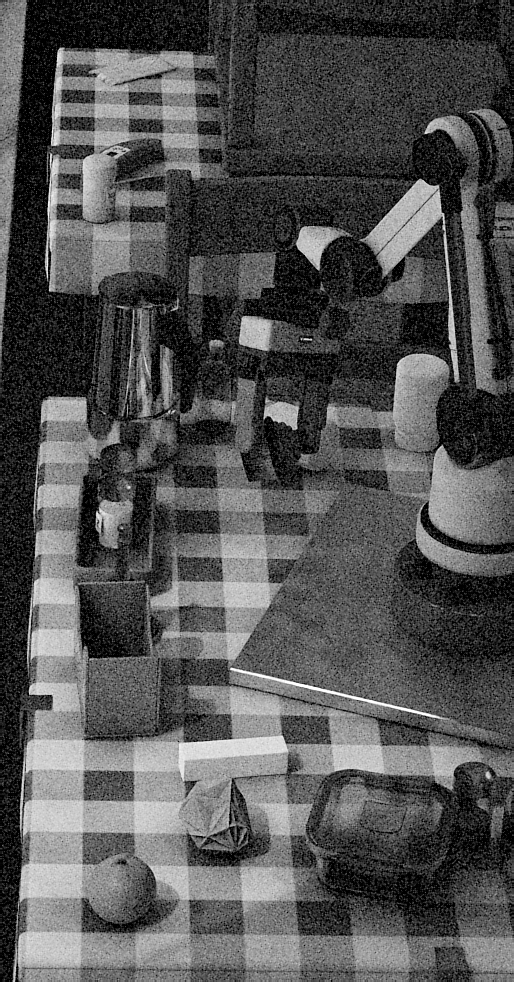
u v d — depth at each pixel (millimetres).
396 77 3862
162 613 2803
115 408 2996
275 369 2894
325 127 3706
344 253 2812
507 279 2648
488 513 2689
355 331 4987
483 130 2601
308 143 3659
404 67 3894
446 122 2600
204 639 2768
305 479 3037
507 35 3961
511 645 2736
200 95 3902
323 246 2851
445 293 3573
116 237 3519
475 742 2645
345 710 2678
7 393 4732
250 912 2418
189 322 4982
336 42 3958
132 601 2699
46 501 2971
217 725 2647
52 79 5471
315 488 3023
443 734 2654
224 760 2566
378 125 3721
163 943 2377
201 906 2421
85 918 2399
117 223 3545
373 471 3059
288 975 2369
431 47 3961
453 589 2730
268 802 2551
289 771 2592
